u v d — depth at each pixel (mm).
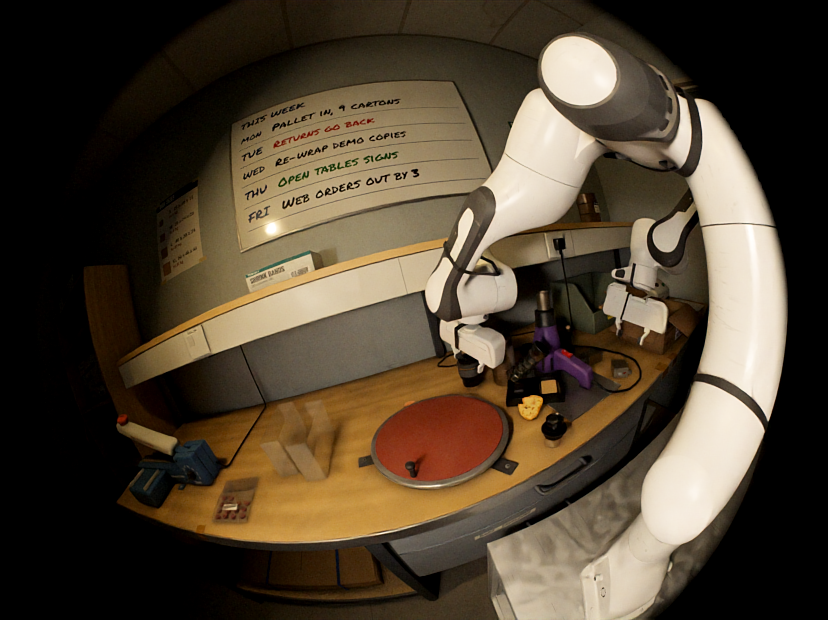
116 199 447
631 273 401
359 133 733
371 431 577
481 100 776
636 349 527
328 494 383
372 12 348
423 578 565
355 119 712
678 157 52
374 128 737
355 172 772
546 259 667
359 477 423
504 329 1033
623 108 52
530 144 179
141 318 681
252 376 806
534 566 237
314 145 712
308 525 306
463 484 353
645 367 434
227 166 655
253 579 442
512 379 529
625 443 471
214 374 828
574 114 89
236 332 544
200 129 544
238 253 760
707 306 485
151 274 660
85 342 395
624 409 355
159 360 495
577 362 495
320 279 563
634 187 756
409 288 609
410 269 599
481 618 395
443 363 883
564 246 635
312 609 481
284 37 370
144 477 295
